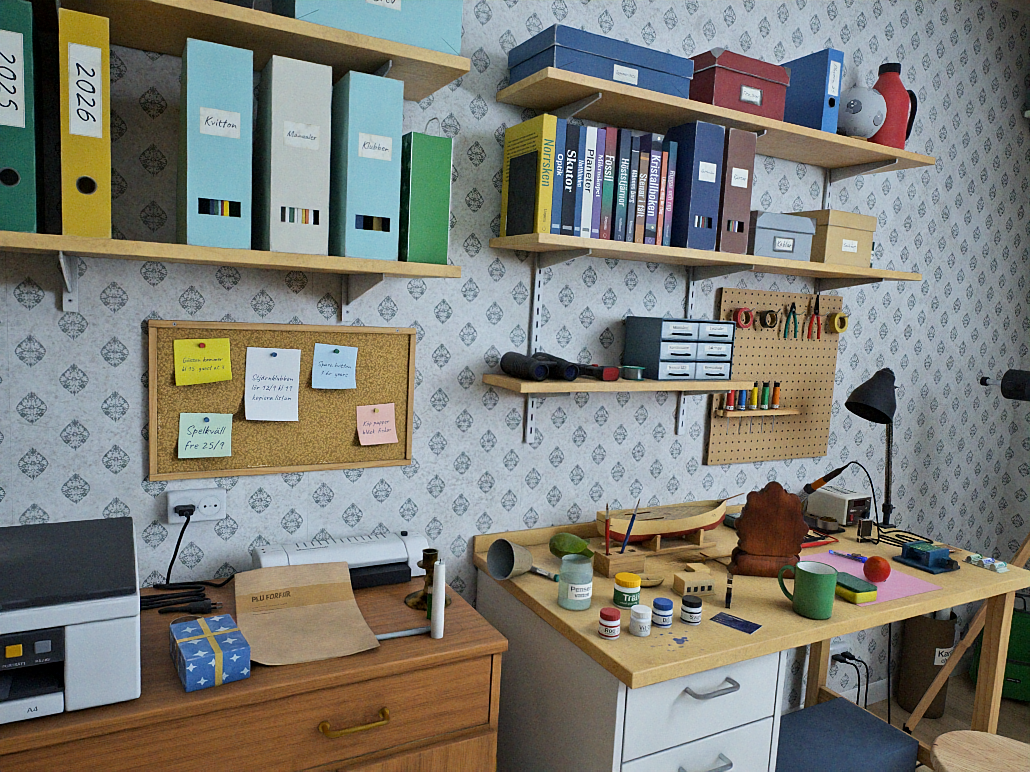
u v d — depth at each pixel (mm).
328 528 1574
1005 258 2660
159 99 1322
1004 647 1851
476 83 1607
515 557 1547
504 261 1694
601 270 1826
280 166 1186
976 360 2654
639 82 1548
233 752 1063
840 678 2506
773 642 1359
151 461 1379
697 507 1932
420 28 1270
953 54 2373
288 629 1241
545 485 1827
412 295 1598
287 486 1521
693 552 1822
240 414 1450
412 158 1296
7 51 999
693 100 1700
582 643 1331
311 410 1516
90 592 964
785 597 1561
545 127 1479
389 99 1257
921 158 1991
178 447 1397
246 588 1339
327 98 1208
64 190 1050
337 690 1128
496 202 1666
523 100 1598
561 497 1855
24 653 933
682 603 1408
